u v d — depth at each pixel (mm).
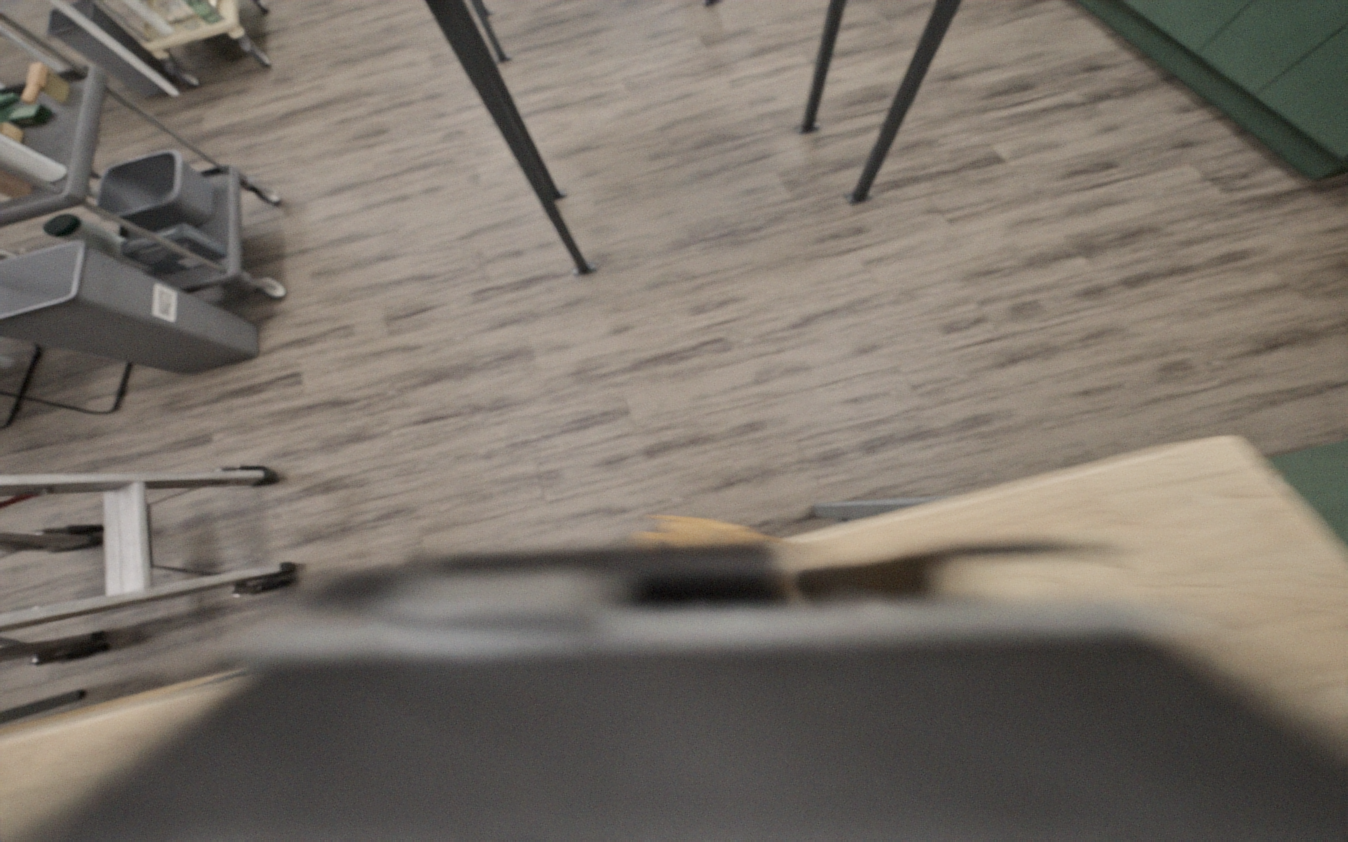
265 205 1705
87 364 1520
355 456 1287
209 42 2157
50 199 997
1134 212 1292
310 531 1222
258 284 1430
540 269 1453
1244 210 1257
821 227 1392
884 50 1637
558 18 1921
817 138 1522
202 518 1271
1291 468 799
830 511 918
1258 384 1090
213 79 2042
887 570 71
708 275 1375
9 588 1259
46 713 1127
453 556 53
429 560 52
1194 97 1412
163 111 1996
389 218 1609
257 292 1552
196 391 1431
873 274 1313
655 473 1175
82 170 1047
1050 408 1124
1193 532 226
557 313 1386
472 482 1221
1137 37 1498
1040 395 1138
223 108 1955
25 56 2301
